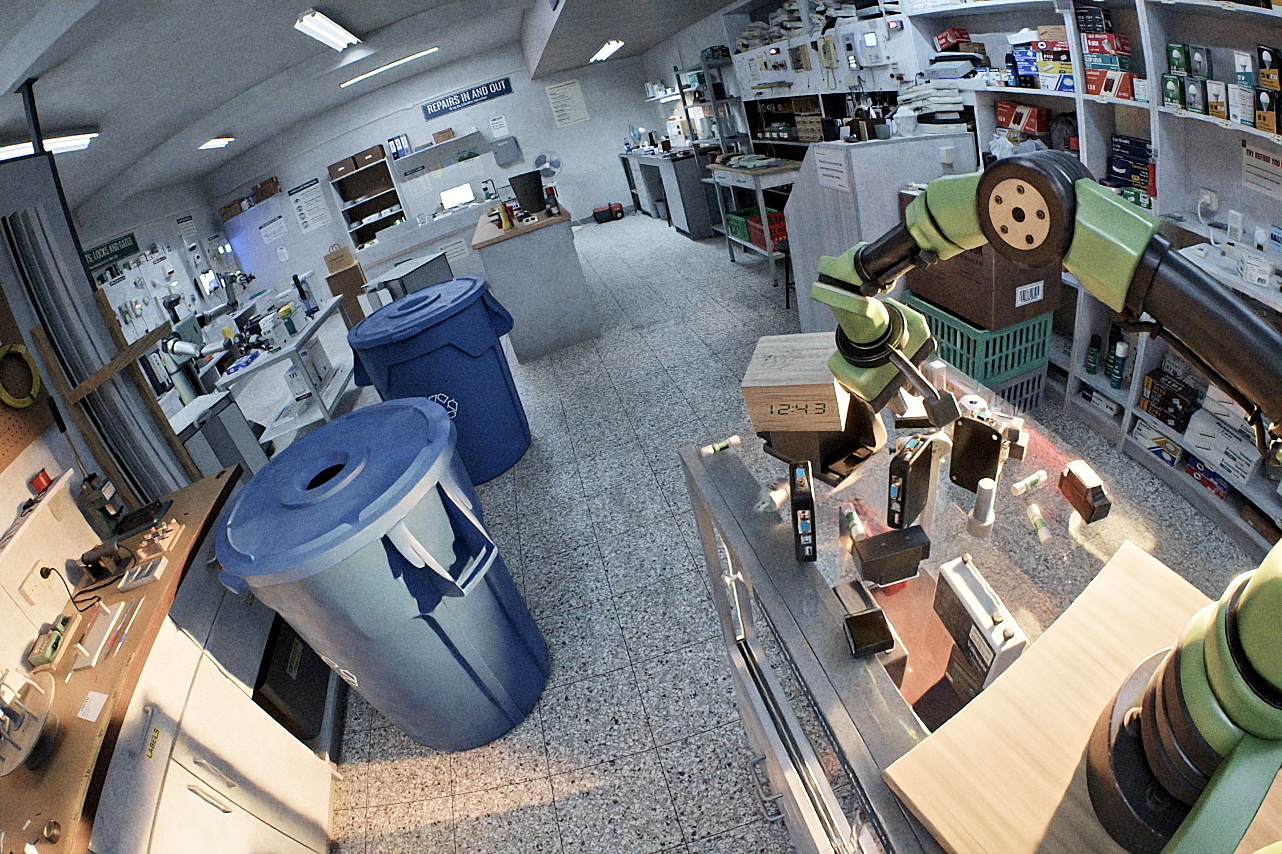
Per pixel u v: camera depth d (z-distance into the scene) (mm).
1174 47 815
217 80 2769
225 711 1021
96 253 3628
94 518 1215
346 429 1420
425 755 1446
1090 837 232
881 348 465
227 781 901
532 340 3733
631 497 2289
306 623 1080
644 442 2602
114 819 526
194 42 1943
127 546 1203
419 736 1395
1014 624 575
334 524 1031
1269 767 115
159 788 687
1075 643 370
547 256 3472
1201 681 186
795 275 2777
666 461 2438
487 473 2610
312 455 1306
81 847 400
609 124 7033
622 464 2498
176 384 3141
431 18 3561
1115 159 1336
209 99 3060
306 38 2940
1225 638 176
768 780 1070
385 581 1068
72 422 1239
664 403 2856
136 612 908
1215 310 158
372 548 1029
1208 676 181
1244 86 636
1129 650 338
